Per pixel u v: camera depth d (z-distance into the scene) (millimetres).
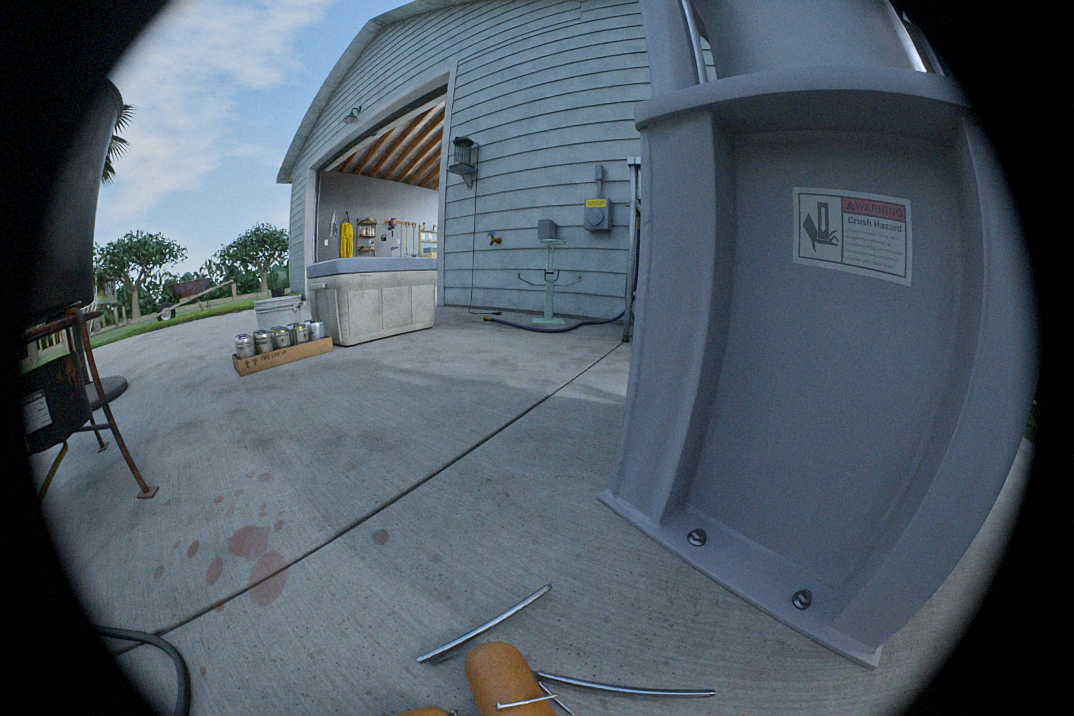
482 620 213
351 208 5561
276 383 727
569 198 1869
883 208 117
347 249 5680
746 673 124
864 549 142
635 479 346
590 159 1720
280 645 130
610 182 1711
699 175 222
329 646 151
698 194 229
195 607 109
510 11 1556
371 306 1213
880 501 138
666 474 306
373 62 2516
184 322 2534
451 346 1217
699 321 256
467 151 2171
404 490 389
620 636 194
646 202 278
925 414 105
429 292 1511
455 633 196
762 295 247
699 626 188
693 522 319
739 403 284
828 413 197
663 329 292
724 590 221
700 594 224
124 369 654
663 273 281
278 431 483
